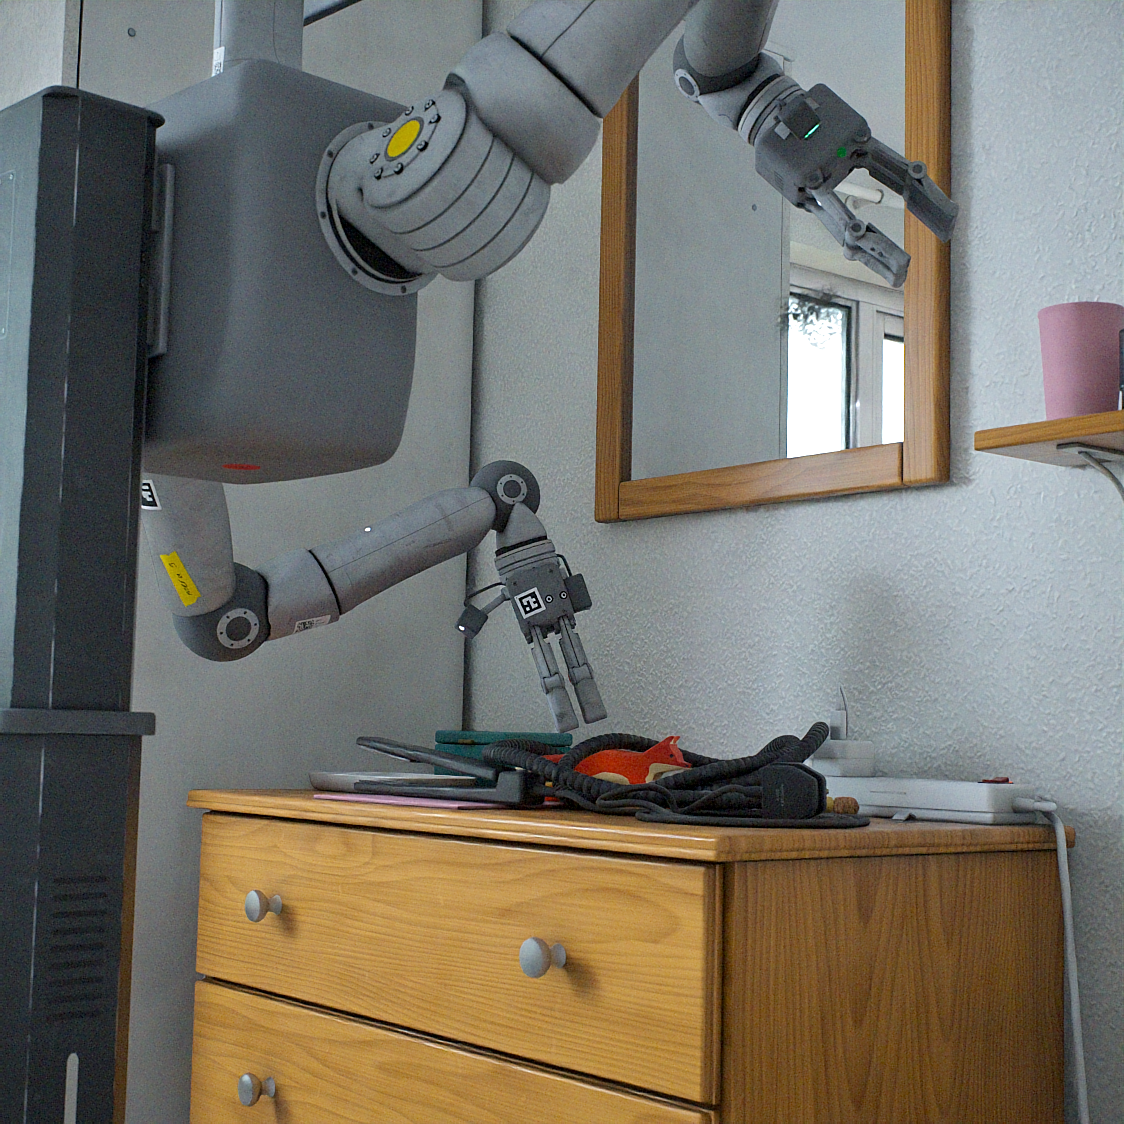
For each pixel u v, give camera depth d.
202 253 1.254
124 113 1.245
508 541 1.794
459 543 1.783
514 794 1.609
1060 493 1.628
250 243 1.225
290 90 1.249
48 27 2.049
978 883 1.485
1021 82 1.698
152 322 1.280
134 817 1.223
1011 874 1.513
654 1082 1.332
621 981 1.370
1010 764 1.648
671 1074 1.319
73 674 1.196
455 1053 1.531
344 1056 1.667
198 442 1.269
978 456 1.705
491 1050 1.526
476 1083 1.504
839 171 1.484
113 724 1.197
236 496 2.113
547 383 2.246
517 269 2.315
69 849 1.172
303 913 1.744
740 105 1.488
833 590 1.838
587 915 1.408
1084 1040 1.564
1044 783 1.618
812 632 1.857
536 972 1.407
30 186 1.224
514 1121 1.460
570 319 2.219
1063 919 1.555
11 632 1.191
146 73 2.072
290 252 1.242
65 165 1.218
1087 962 1.568
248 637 1.693
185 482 1.614
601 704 1.775
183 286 1.269
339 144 1.274
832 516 1.847
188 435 1.264
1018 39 1.705
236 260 1.225
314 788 2.156
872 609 1.794
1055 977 1.543
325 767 2.167
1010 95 1.708
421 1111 1.564
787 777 1.459
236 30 1.375
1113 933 1.550
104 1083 1.181
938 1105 1.437
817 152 1.465
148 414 1.290
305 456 1.317
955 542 1.718
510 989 1.478
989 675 1.675
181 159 1.285
